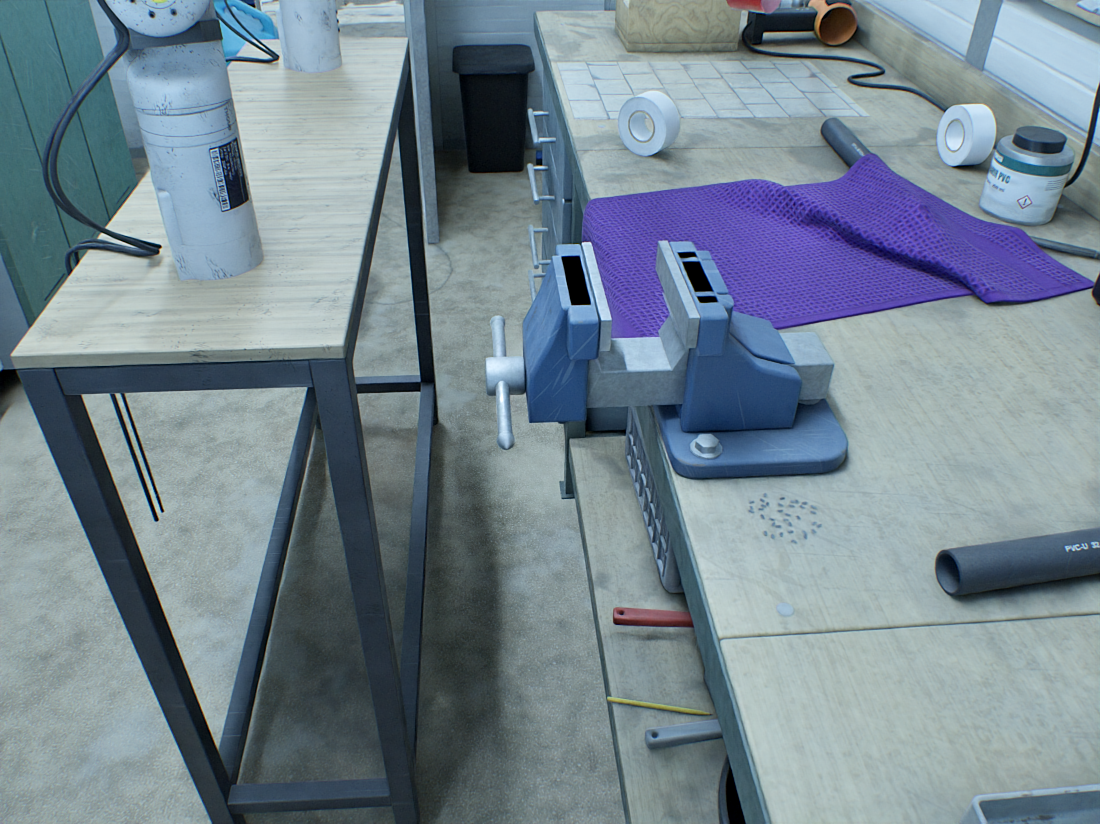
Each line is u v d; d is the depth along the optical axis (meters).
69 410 0.848
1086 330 0.890
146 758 1.491
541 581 1.821
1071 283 0.963
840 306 0.916
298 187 1.114
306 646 1.683
